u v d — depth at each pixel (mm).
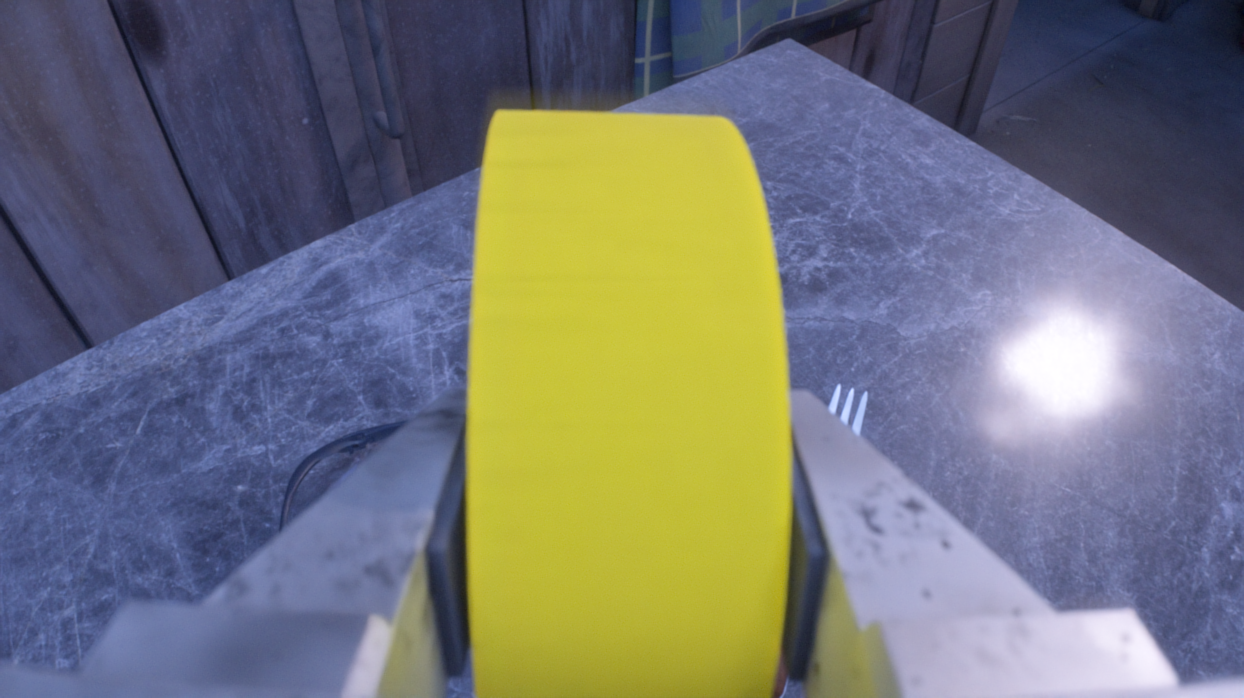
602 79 1146
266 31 748
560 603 89
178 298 858
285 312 593
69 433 521
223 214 836
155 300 841
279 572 77
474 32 968
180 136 755
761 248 97
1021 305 587
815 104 765
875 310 586
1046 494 481
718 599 90
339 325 583
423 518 85
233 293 607
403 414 530
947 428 516
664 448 89
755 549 90
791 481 93
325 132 857
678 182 103
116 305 813
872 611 72
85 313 795
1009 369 547
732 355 92
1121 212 1789
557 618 90
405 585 76
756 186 104
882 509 86
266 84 780
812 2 1124
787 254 626
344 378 550
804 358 557
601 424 89
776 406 91
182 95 732
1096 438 507
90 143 700
